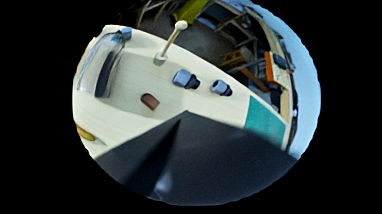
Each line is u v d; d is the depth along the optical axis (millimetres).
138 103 152
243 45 2110
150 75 167
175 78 163
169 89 181
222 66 1776
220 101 236
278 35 1534
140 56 160
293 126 644
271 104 1482
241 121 268
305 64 929
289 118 629
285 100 691
